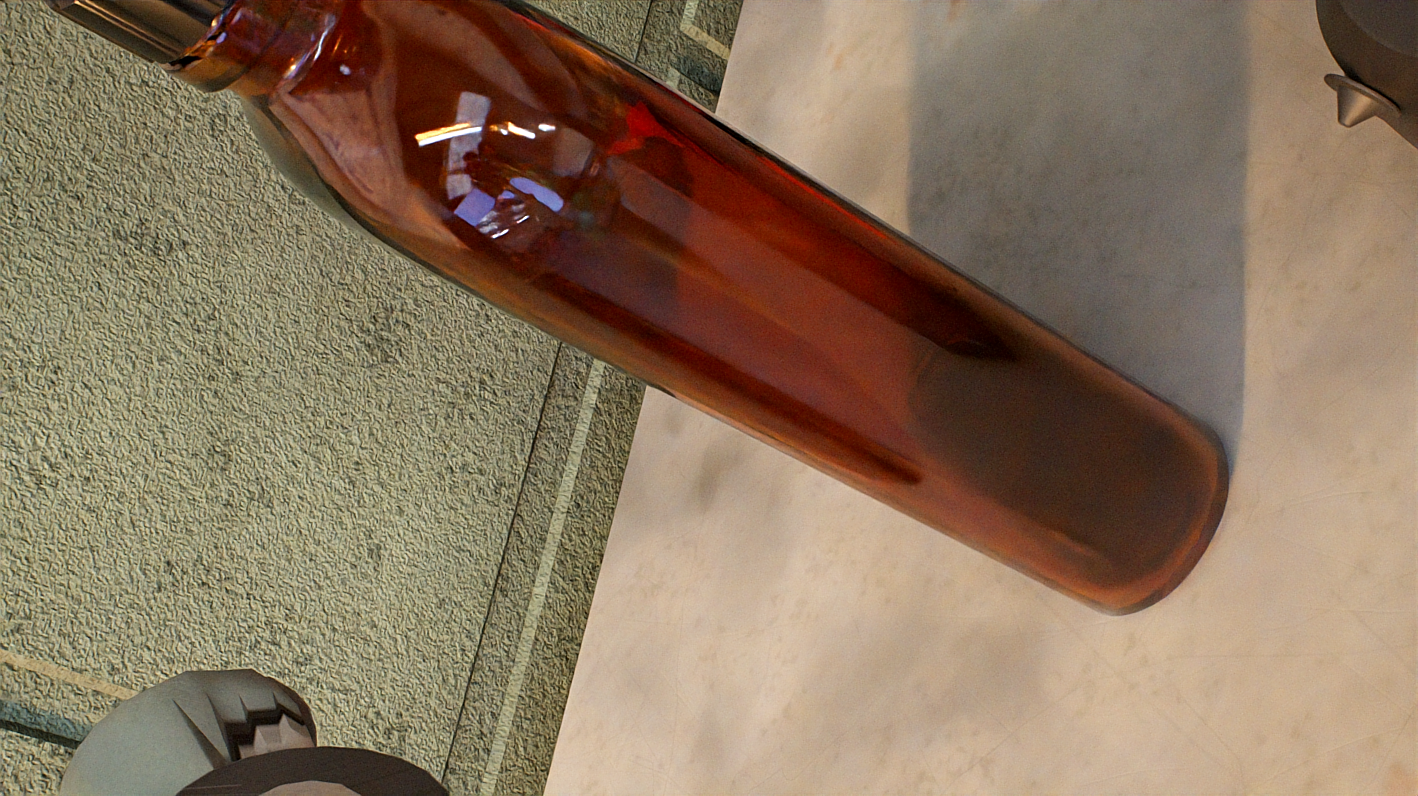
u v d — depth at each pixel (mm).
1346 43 307
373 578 511
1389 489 361
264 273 498
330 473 506
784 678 453
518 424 544
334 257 511
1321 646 359
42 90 466
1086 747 387
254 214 498
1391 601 352
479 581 532
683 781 465
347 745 503
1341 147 396
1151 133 434
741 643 468
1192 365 402
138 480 473
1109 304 424
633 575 506
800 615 457
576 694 505
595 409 560
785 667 454
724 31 604
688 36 597
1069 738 390
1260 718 362
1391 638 350
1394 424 365
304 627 497
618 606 506
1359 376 374
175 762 123
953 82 487
